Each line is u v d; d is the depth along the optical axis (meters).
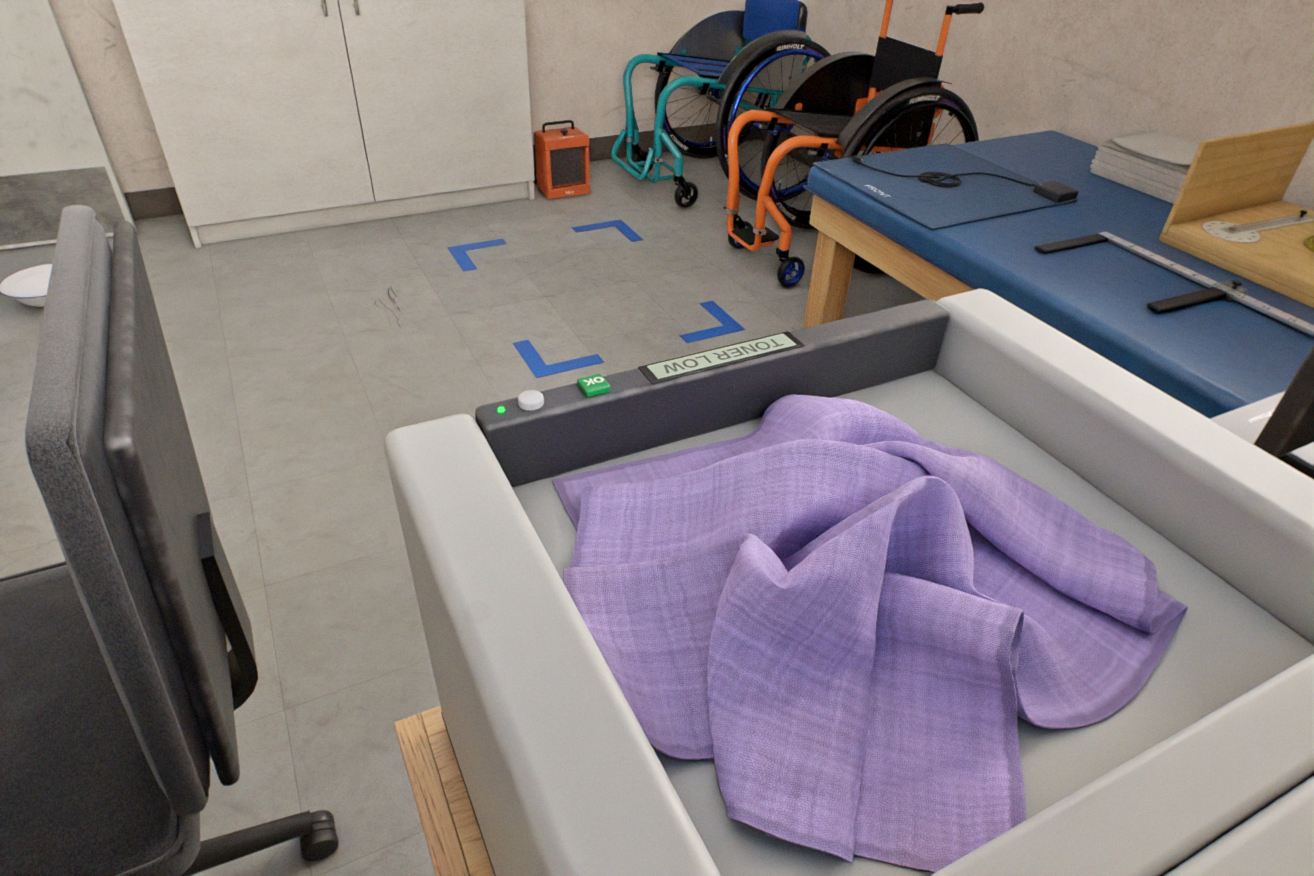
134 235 0.800
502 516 0.353
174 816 0.768
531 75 3.254
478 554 0.335
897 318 0.507
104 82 2.659
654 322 2.460
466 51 2.770
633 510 0.413
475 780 0.411
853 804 0.298
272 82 2.567
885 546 0.333
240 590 1.575
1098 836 0.250
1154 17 2.153
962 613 0.333
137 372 0.625
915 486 0.354
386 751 1.318
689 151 3.580
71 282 0.661
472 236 2.905
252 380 2.142
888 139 2.531
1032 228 1.845
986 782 0.306
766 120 2.620
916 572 0.374
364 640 1.491
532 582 0.324
